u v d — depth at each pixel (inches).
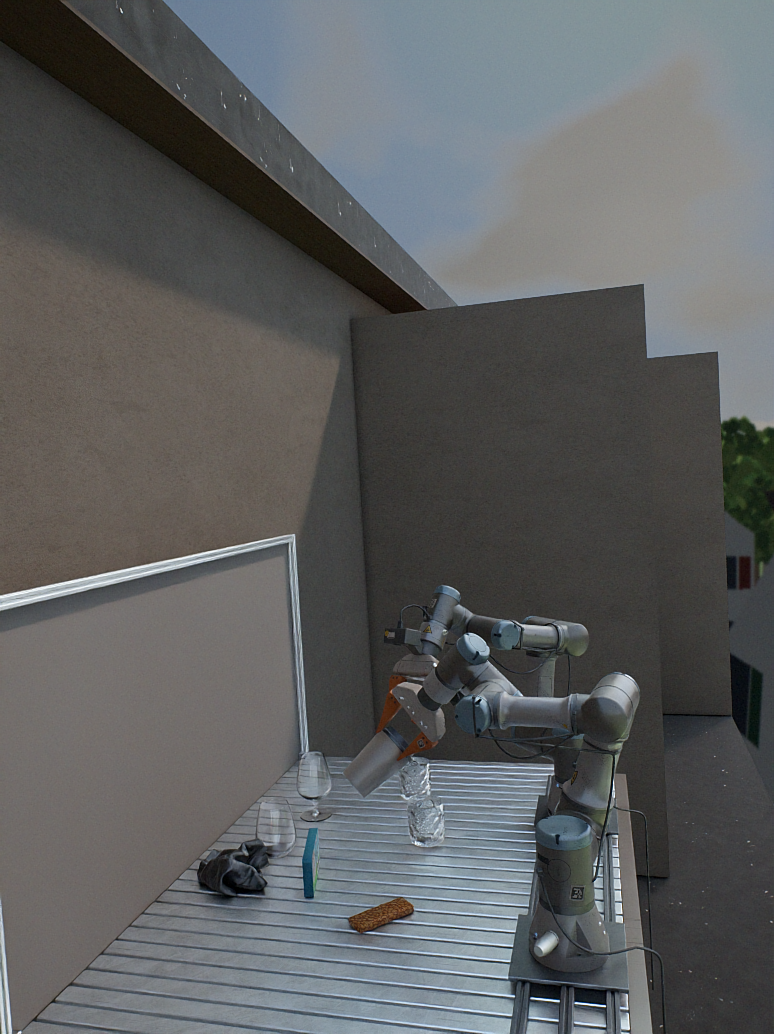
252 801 80.19
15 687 48.64
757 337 591.36
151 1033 46.99
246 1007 49.17
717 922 112.74
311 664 110.76
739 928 110.98
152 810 62.59
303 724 93.00
